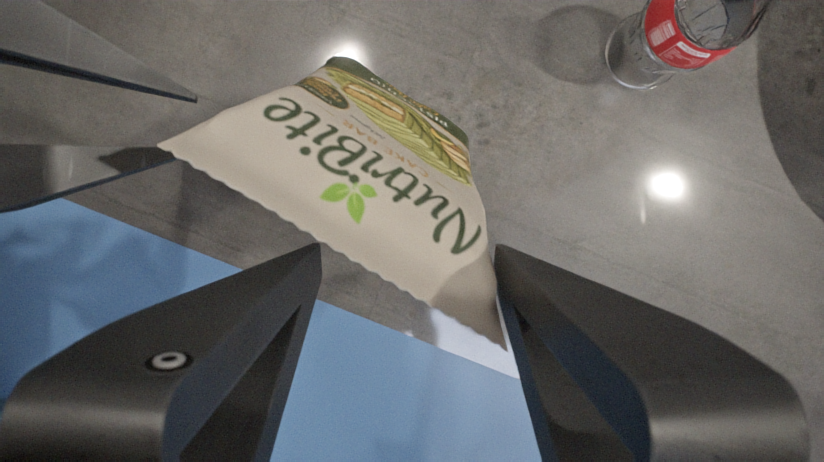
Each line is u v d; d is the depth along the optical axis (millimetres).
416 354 441
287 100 137
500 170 428
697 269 435
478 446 447
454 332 439
